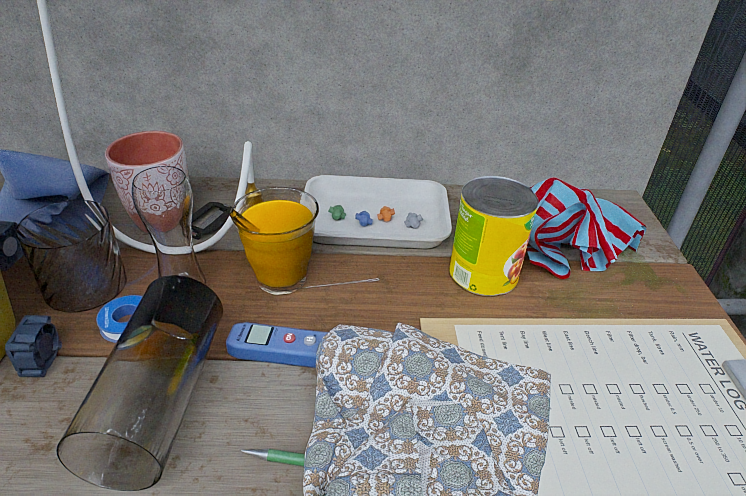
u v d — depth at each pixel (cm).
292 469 43.0
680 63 67.9
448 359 50.1
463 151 75.1
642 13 64.4
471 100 70.7
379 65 68.1
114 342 52.5
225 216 67.7
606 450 44.9
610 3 63.7
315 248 65.0
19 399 47.2
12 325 52.1
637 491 42.2
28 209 68.1
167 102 71.0
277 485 42.0
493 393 47.9
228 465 43.1
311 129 73.2
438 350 50.9
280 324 55.1
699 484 42.9
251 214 56.6
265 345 50.4
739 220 94.0
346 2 63.7
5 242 59.3
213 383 49.2
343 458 42.1
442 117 72.1
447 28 65.4
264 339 50.8
